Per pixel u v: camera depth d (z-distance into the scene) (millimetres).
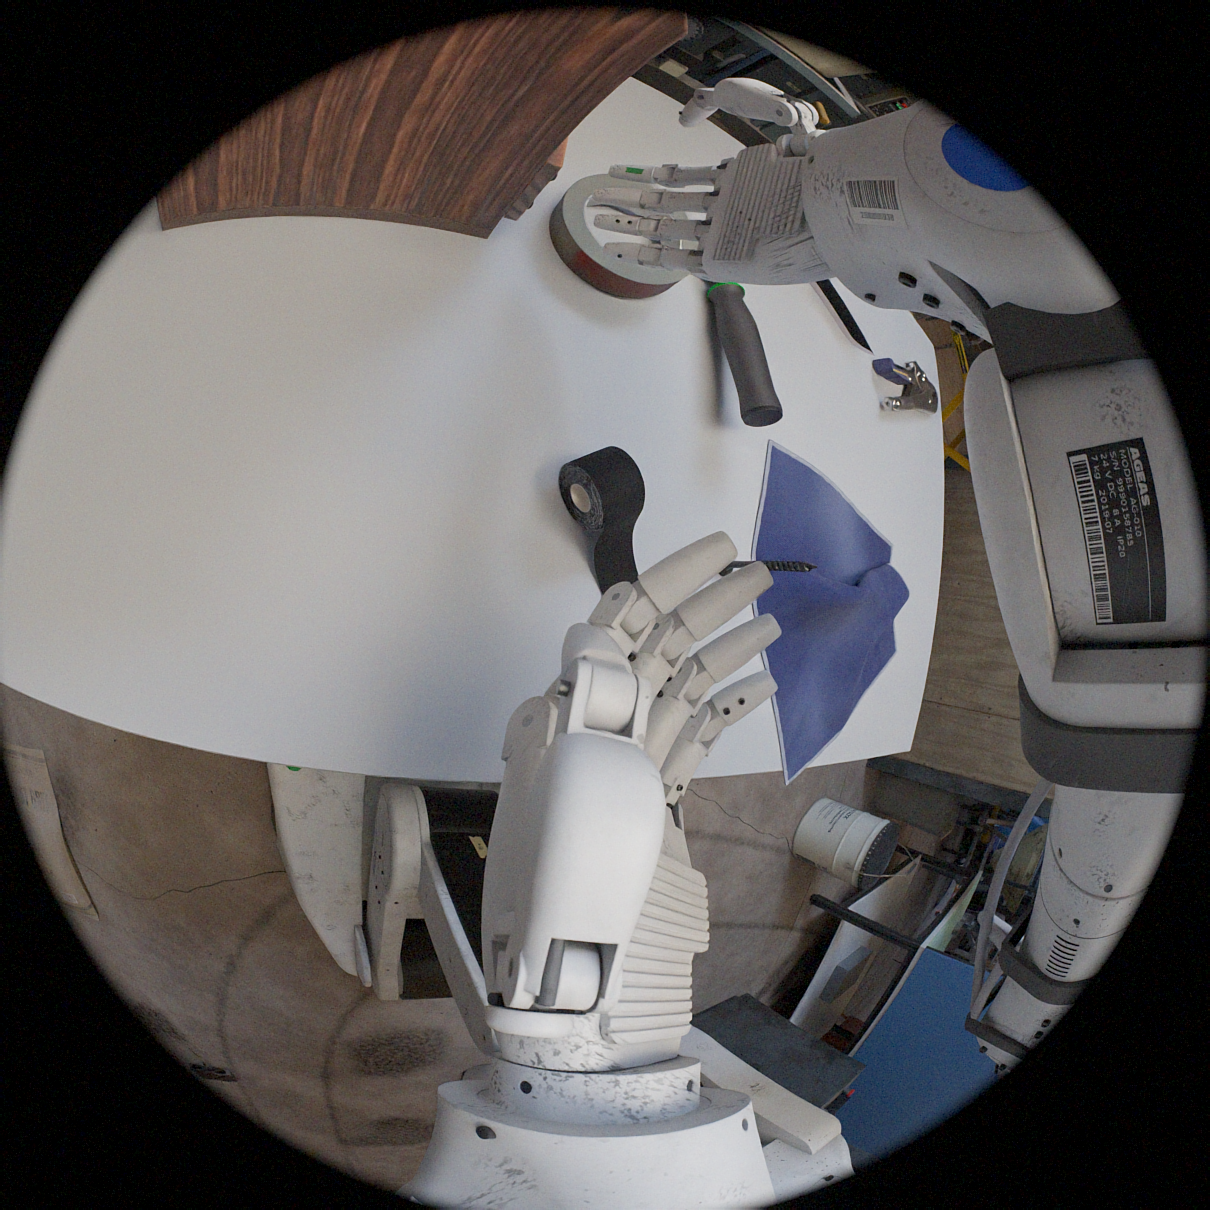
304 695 220
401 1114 994
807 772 1878
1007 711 1580
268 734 210
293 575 213
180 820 723
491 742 279
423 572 250
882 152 56
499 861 101
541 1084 65
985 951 136
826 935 2393
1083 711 61
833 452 436
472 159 157
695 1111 63
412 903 675
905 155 50
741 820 1682
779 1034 1526
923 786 2059
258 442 193
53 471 112
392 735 248
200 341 160
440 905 415
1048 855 92
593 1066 69
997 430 64
